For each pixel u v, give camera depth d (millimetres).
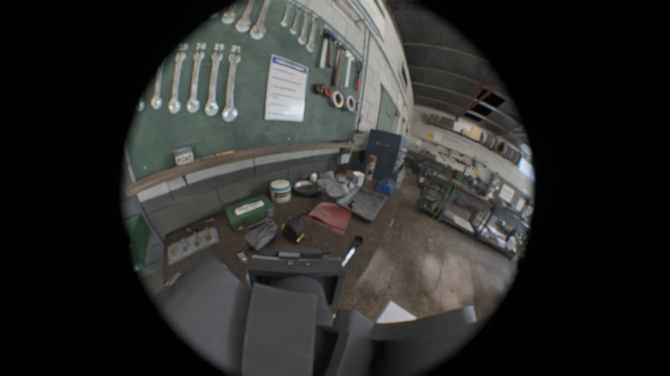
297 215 534
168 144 192
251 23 167
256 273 95
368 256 382
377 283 1020
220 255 288
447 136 3961
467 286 728
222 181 437
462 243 1426
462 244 1405
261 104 410
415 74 2472
